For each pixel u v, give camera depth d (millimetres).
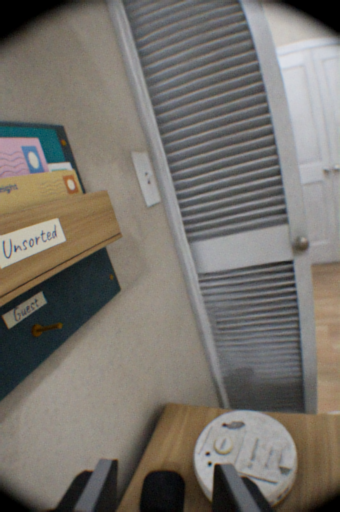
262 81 543
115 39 479
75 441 281
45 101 301
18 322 231
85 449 292
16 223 201
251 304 763
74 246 259
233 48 519
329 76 1872
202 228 711
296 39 1828
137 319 439
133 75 510
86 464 288
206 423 392
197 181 662
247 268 778
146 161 536
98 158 394
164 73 576
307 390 810
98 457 308
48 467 240
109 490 72
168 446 369
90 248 282
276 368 877
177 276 624
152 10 526
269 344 855
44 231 226
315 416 346
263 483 251
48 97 306
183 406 438
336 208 2266
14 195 214
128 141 486
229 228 681
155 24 534
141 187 507
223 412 403
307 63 1885
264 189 677
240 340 911
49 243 230
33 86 284
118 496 326
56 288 278
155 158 568
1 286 183
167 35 547
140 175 504
